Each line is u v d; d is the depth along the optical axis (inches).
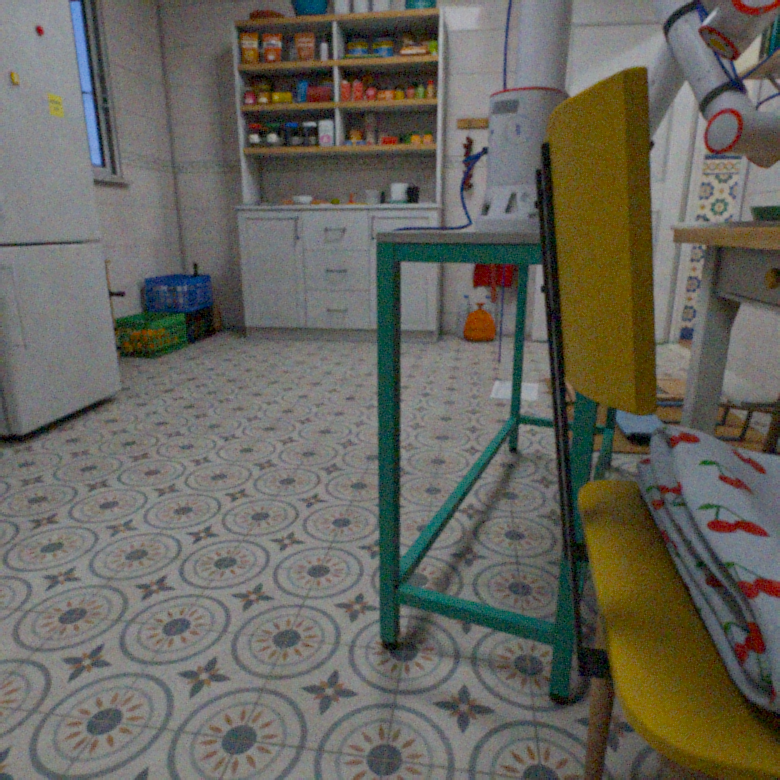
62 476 70.88
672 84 52.89
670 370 122.50
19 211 78.32
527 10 38.72
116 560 52.84
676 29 44.62
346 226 146.24
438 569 51.28
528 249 30.39
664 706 14.63
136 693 37.69
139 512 61.80
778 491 22.52
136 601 47.01
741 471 22.49
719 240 38.88
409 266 146.84
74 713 36.15
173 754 33.30
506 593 47.88
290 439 83.09
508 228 36.09
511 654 41.02
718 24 33.98
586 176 11.88
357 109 148.07
